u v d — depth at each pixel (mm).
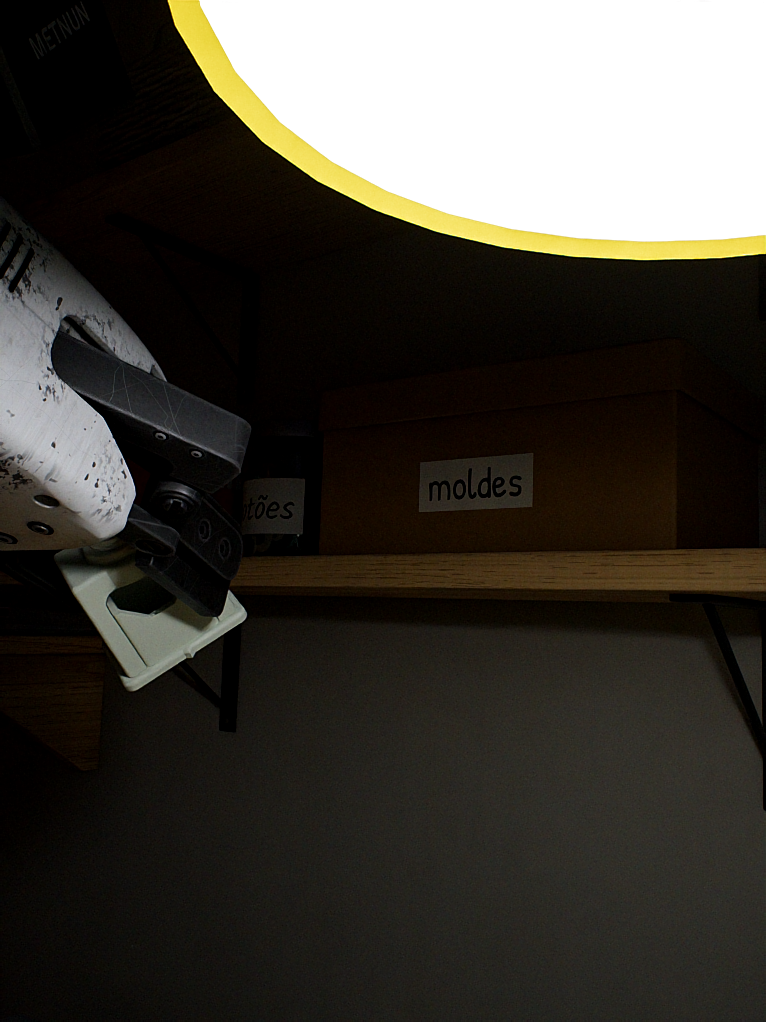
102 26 230
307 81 111
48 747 954
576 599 636
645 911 627
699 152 135
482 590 521
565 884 663
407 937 738
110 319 205
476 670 727
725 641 499
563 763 674
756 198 135
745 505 562
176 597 289
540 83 130
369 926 762
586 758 664
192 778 907
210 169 710
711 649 619
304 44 107
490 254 761
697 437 492
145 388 205
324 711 815
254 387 914
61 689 962
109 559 274
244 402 916
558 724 680
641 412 476
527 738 694
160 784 934
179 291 854
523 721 697
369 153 123
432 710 747
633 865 635
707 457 504
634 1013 624
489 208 135
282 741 841
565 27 128
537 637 698
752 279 629
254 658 874
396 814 757
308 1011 790
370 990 754
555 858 670
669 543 460
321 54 110
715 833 605
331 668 816
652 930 623
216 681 901
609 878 644
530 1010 669
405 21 117
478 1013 694
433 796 738
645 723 641
